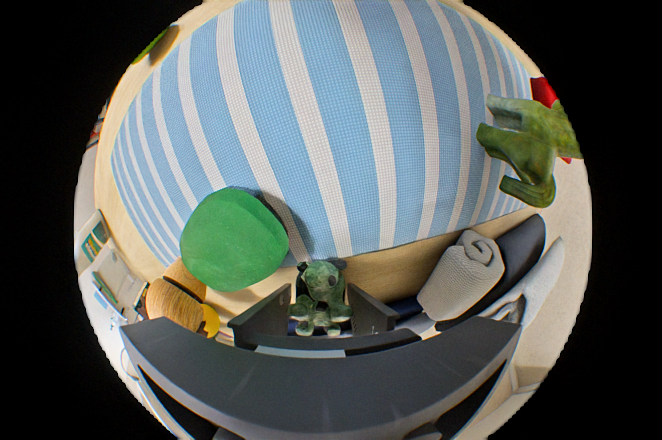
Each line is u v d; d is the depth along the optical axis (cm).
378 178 6.8
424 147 5.8
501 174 6.2
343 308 8.0
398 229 8.8
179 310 5.7
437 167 6.4
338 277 8.0
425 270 12.4
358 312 7.4
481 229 9.9
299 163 6.1
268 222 5.8
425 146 5.7
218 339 39.7
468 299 7.2
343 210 7.7
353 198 7.3
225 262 5.9
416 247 10.2
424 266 11.9
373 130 5.4
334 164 6.3
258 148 5.5
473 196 7.4
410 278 12.9
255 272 6.4
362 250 9.7
